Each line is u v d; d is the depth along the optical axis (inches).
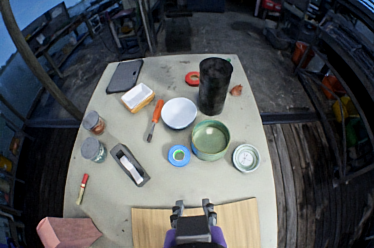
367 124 21.69
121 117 21.98
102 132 20.38
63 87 82.43
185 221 4.54
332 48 38.01
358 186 29.10
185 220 4.61
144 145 19.22
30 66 26.32
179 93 23.87
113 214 14.02
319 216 30.81
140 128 20.70
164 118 19.39
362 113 24.76
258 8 125.01
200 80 16.46
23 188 39.14
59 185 44.67
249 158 16.99
